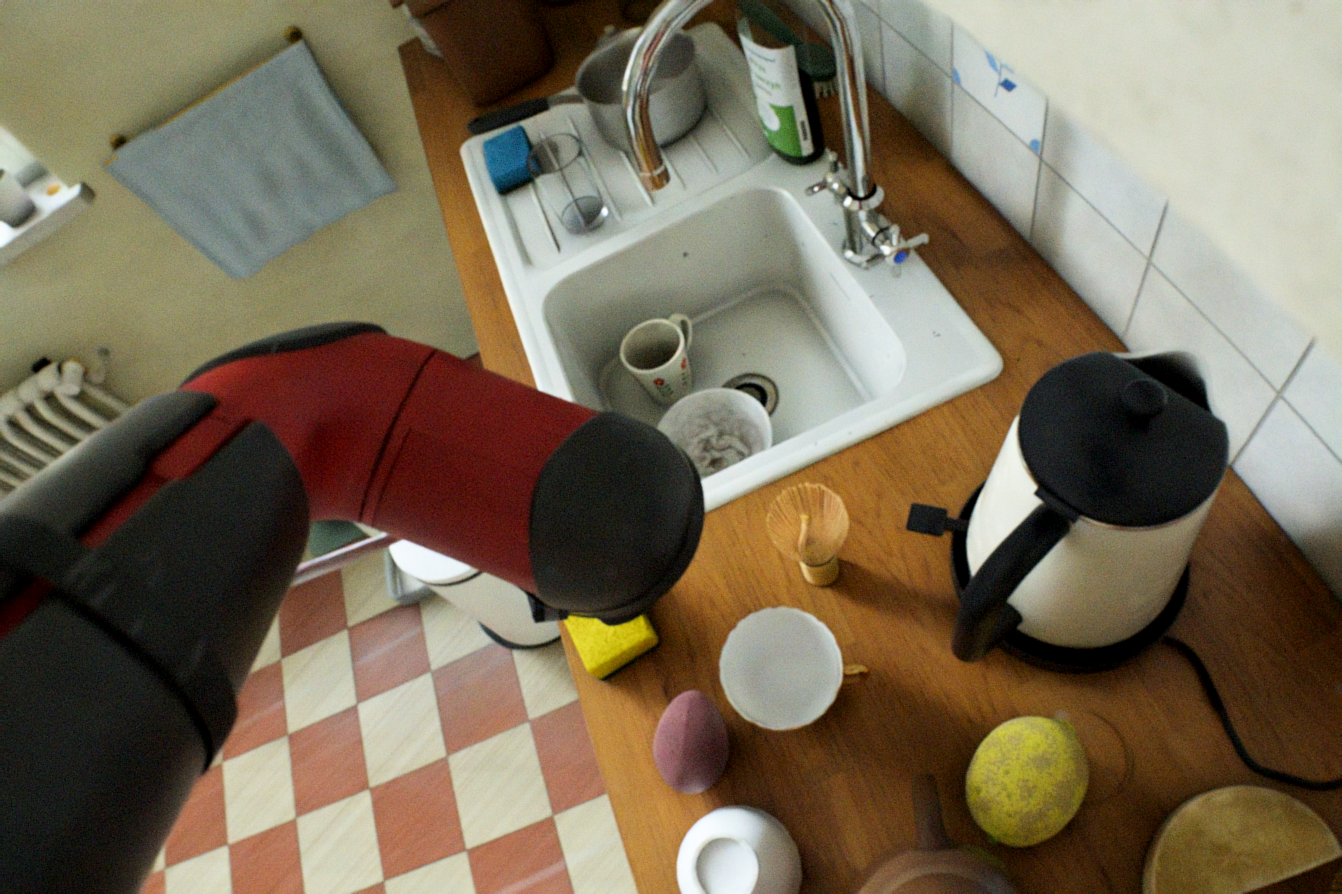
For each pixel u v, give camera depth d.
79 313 1.598
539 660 1.691
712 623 0.677
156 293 1.632
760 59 0.812
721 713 0.636
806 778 0.592
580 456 0.311
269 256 1.577
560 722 1.607
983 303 0.753
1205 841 0.464
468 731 1.658
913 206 0.840
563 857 1.470
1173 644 0.549
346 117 1.408
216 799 1.758
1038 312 0.729
